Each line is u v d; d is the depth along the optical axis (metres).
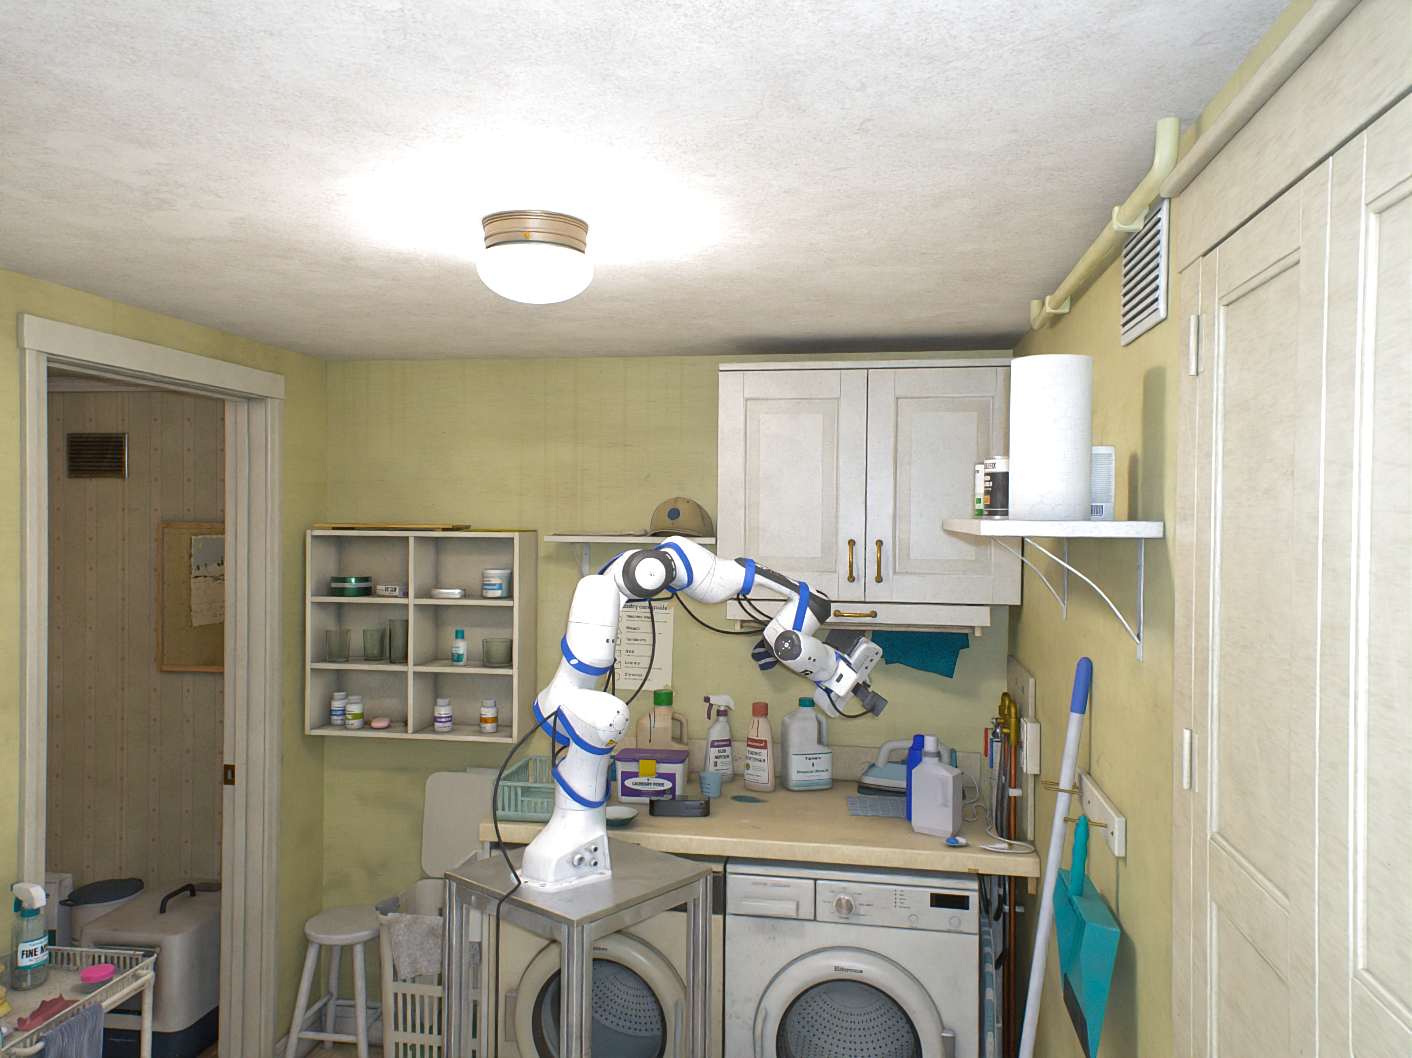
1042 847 2.429
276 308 2.561
